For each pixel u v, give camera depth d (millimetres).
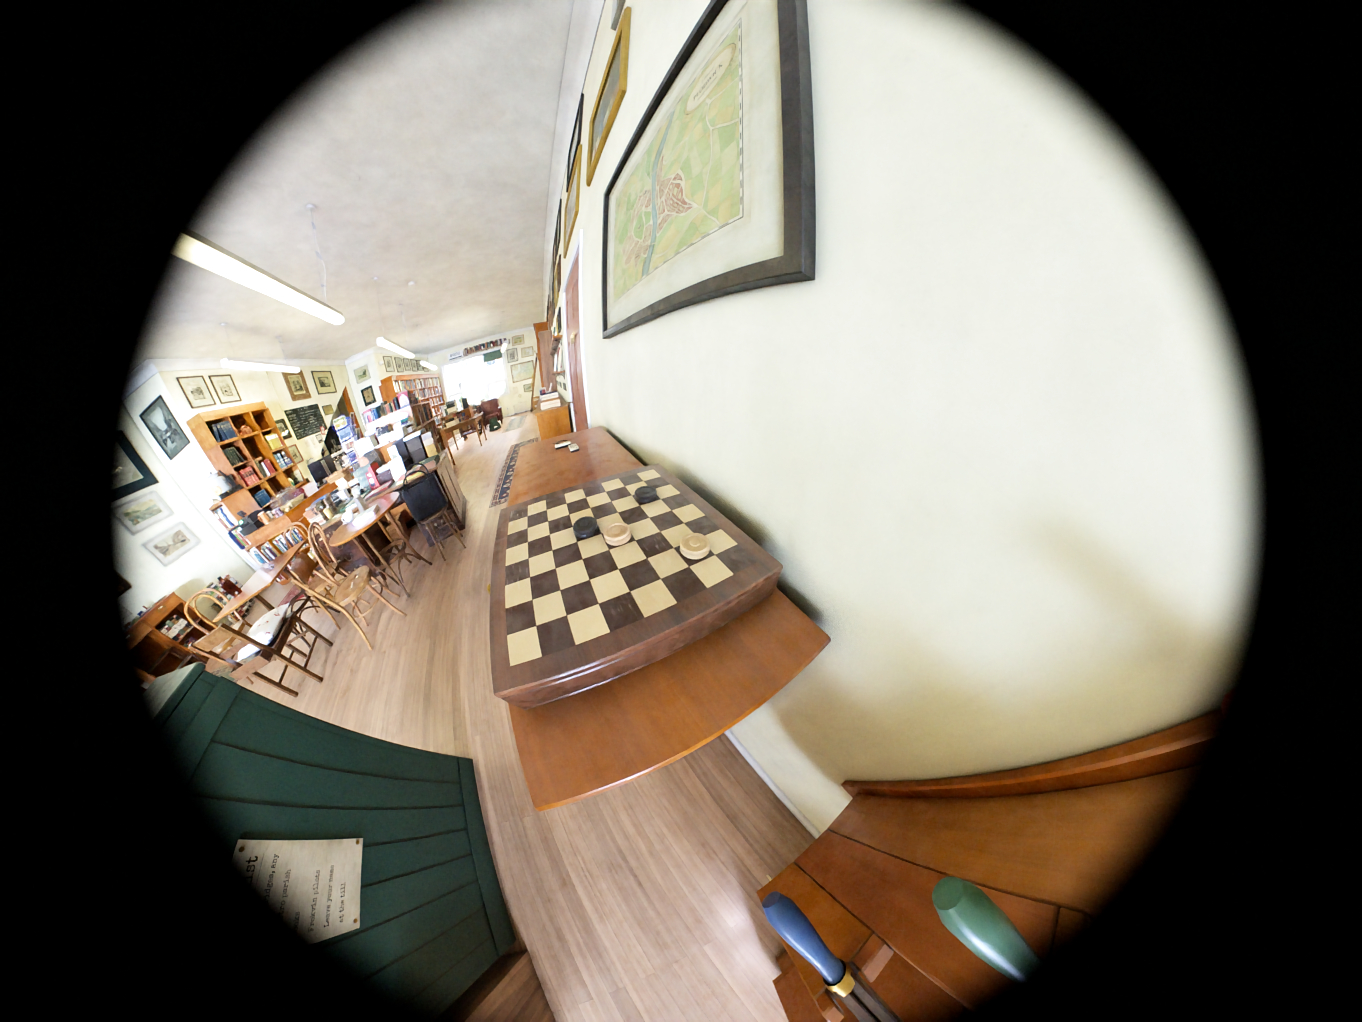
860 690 204
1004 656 64
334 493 850
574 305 1034
